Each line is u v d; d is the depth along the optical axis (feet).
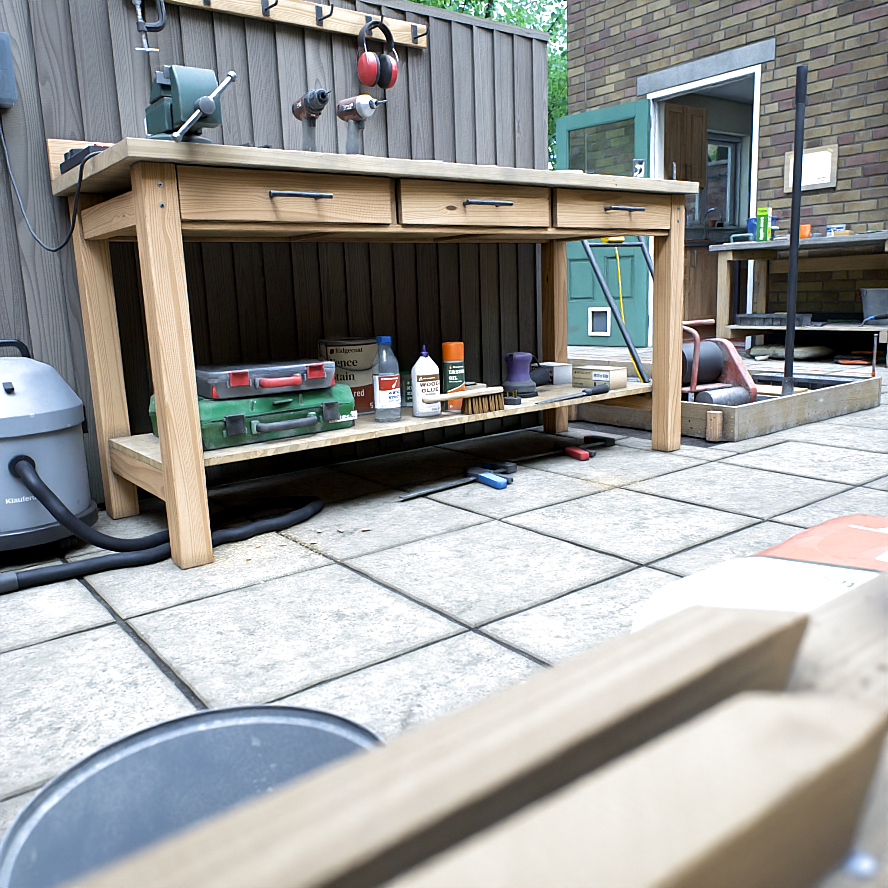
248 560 5.786
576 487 7.503
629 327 22.886
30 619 4.863
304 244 8.160
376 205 6.198
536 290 10.187
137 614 4.887
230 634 4.543
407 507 7.053
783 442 9.220
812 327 16.868
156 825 2.127
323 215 5.934
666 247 8.477
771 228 18.538
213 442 6.153
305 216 5.847
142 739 2.123
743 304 26.192
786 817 0.578
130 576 5.551
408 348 9.110
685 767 0.609
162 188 5.201
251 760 2.215
